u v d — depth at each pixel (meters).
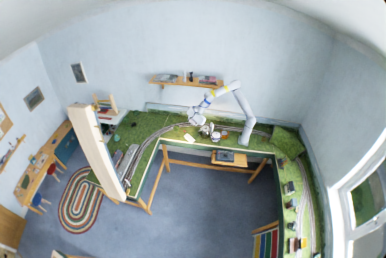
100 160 0.828
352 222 0.439
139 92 1.883
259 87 1.471
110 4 1.032
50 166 1.949
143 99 1.953
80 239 1.389
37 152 1.890
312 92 1.277
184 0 1.012
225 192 2.019
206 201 1.937
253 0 0.834
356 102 0.610
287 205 1.007
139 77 1.720
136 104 2.042
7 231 0.703
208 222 1.708
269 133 1.710
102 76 1.798
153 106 1.966
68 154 2.405
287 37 0.996
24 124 1.595
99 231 1.543
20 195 1.213
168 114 2.012
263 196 1.901
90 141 0.749
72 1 0.484
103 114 2.042
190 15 1.113
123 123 1.902
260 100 1.579
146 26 1.255
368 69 0.382
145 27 1.265
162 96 1.858
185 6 1.055
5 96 1.097
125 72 1.700
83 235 1.447
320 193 0.952
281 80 1.331
